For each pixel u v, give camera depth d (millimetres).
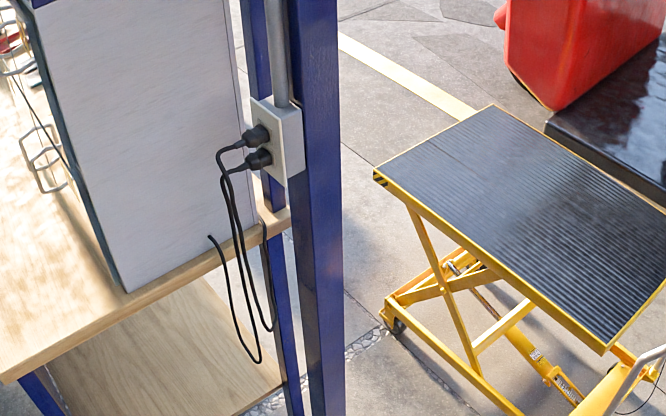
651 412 1683
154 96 812
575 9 1934
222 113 904
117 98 776
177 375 1529
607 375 1681
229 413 1450
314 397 1383
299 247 1045
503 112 1723
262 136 825
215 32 817
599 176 1518
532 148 1604
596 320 1199
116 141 811
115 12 705
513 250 1349
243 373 1533
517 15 2128
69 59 700
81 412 1443
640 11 2331
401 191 1507
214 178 964
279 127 803
